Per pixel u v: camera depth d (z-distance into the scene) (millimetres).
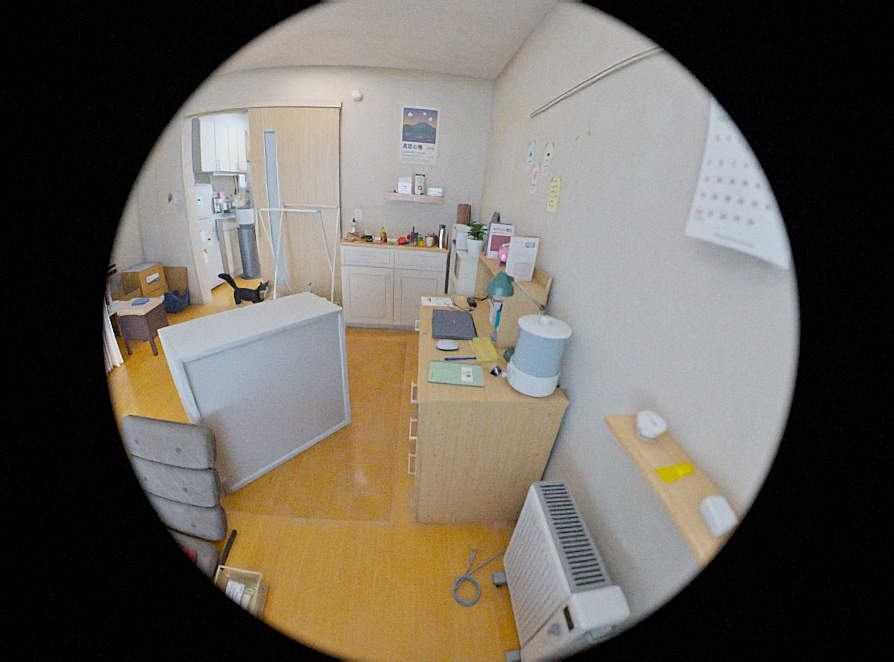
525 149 1746
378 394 2134
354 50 2100
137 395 1757
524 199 1744
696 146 579
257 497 1320
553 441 1161
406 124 2691
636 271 797
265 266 3089
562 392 1126
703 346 576
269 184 2768
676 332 651
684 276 632
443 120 2705
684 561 533
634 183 802
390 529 1280
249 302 3373
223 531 1067
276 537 1167
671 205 668
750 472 432
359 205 2969
